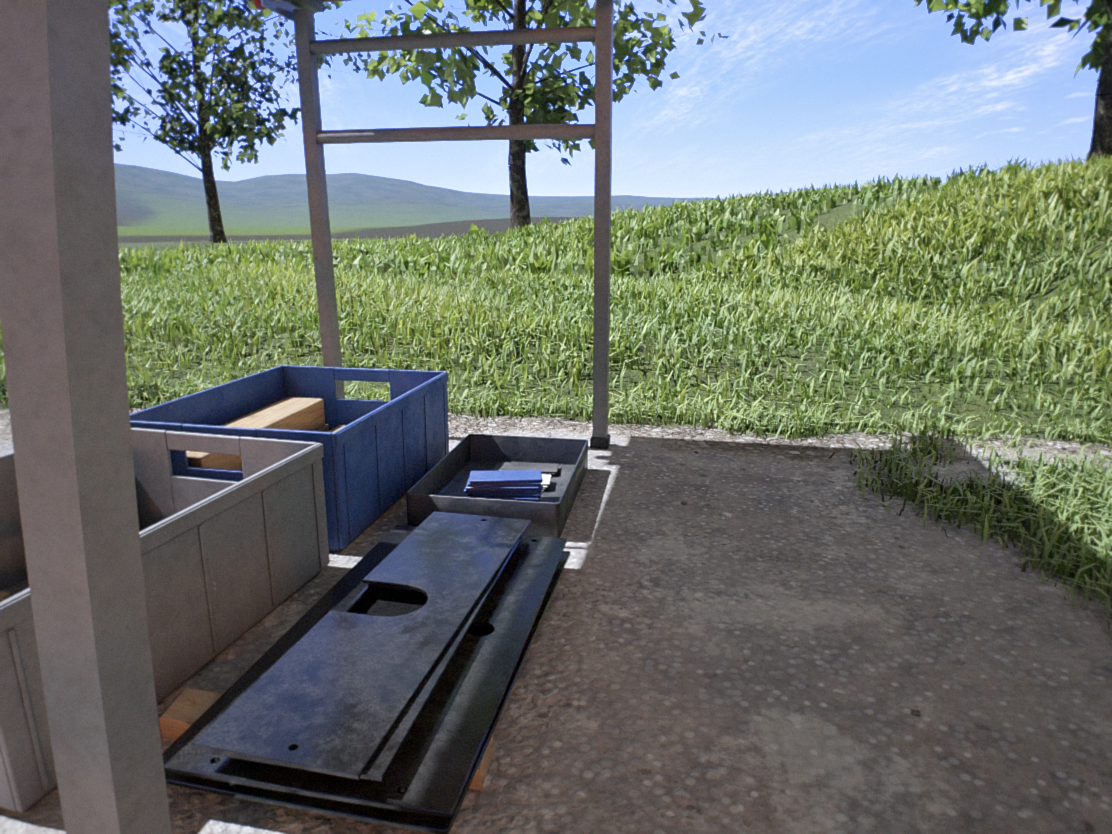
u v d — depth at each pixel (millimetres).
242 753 449
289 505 745
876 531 958
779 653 674
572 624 724
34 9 207
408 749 486
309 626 639
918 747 544
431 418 1155
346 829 464
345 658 556
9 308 225
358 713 491
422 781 457
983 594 785
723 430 1456
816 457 1282
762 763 530
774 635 705
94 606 239
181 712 548
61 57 213
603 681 630
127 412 250
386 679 531
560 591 791
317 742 461
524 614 667
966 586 804
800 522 988
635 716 584
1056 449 1341
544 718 580
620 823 473
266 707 495
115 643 249
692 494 1093
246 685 552
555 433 1422
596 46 1135
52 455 230
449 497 929
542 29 1146
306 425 1175
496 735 559
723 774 519
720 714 586
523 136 1198
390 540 824
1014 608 753
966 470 1214
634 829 468
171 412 987
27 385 228
